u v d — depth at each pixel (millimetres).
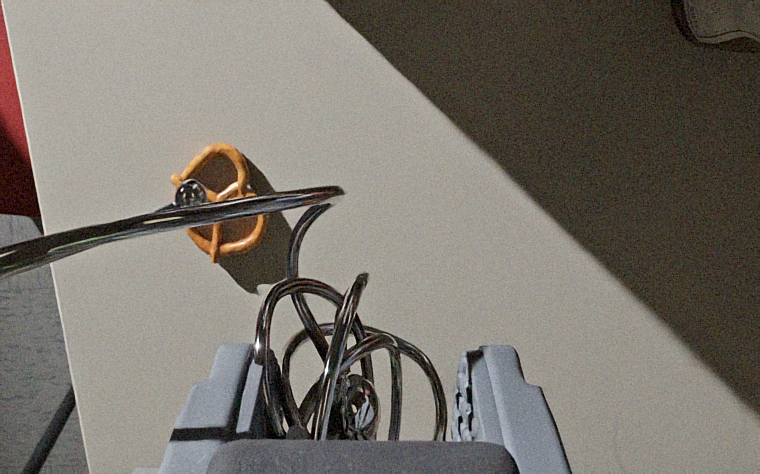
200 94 373
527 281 381
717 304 374
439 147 368
